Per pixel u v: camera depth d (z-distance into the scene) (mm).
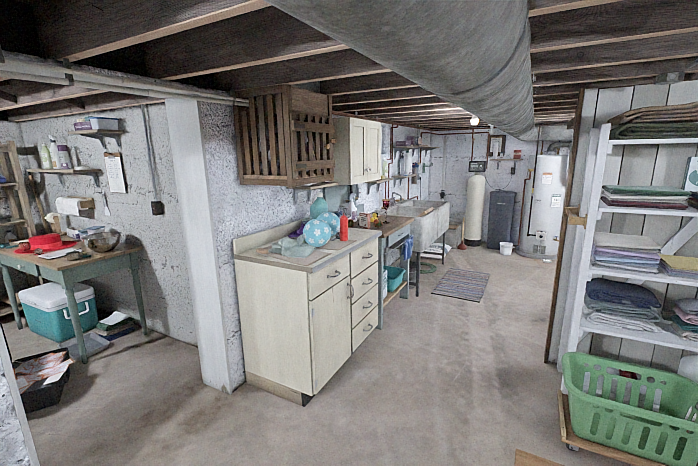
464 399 2092
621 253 1785
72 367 2475
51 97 2088
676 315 1869
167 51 1531
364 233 2520
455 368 2391
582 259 1837
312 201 2802
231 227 2051
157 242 2651
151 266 2768
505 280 3979
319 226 2079
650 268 1761
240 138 1973
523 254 4865
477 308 3289
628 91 1919
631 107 1928
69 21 1154
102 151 2753
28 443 1268
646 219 2001
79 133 2518
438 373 2340
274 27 1244
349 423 1922
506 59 576
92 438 1849
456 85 575
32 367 2268
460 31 367
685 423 1422
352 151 2715
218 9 846
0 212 3283
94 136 2643
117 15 1031
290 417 1973
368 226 2873
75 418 1993
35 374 2159
